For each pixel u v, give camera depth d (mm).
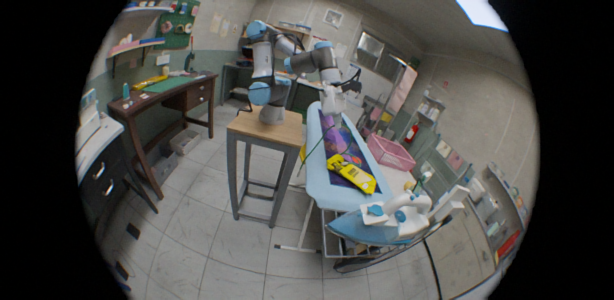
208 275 512
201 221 793
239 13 1476
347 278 779
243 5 1410
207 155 1326
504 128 479
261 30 356
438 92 1775
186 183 966
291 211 1182
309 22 1992
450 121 1511
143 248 332
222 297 431
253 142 557
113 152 214
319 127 764
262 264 734
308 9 1818
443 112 1667
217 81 1969
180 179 960
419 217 286
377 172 580
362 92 2763
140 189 445
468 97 1117
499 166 552
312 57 371
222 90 2181
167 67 741
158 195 673
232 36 1722
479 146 934
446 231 911
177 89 689
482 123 885
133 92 419
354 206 385
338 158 521
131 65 327
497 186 531
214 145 1487
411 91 2544
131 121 347
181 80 784
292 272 748
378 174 569
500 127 554
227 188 1128
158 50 562
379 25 1910
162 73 732
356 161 597
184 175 1013
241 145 1664
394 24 1832
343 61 2415
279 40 450
